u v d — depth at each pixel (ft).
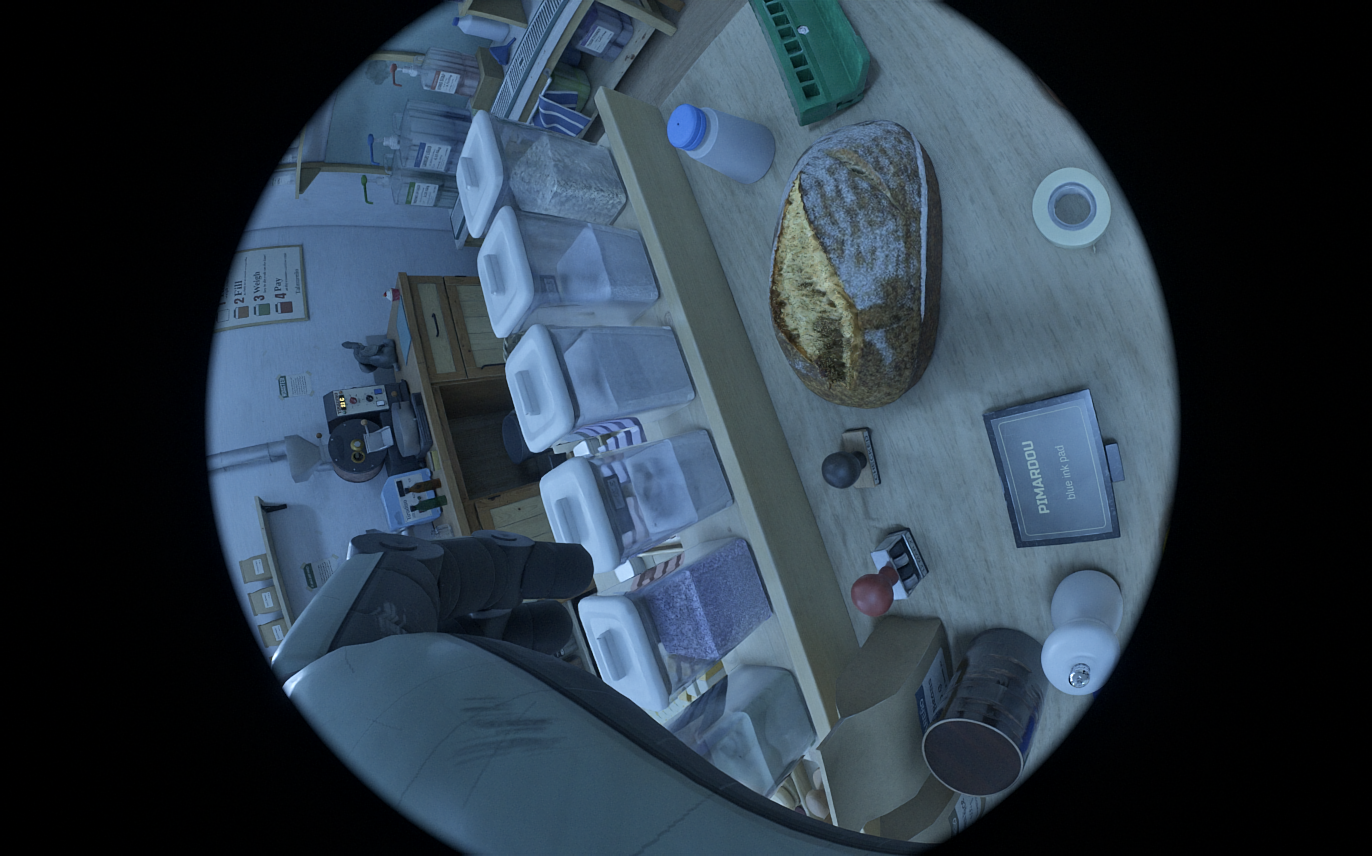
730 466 1.369
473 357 6.948
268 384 6.463
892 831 0.979
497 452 8.852
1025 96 0.842
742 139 1.269
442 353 6.648
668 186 1.559
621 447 2.573
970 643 1.150
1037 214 0.859
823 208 0.977
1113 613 0.791
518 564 0.292
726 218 1.566
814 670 1.284
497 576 0.270
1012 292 0.980
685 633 1.507
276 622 5.300
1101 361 0.865
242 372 6.181
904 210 0.955
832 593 1.453
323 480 6.703
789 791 2.181
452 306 6.951
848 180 0.963
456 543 0.255
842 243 0.972
